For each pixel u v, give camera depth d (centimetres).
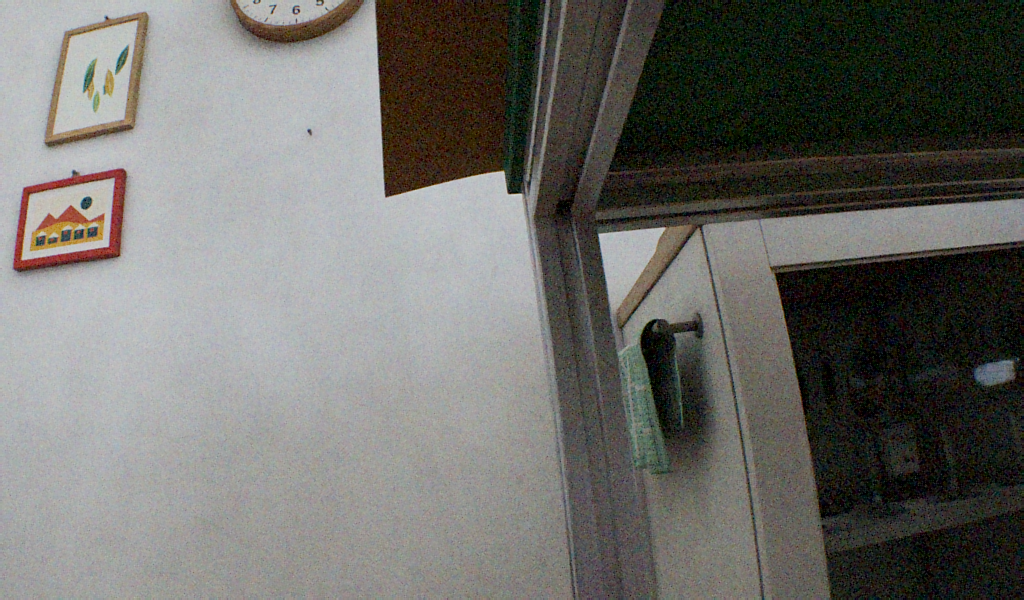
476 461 101.5
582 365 43.2
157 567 101.0
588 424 42.1
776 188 44.4
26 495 106.3
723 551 63.3
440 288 109.8
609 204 45.1
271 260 114.1
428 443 102.9
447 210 113.6
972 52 34.1
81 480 106.2
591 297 43.4
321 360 108.3
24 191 121.9
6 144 128.4
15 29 138.3
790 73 36.9
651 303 85.1
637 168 45.7
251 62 126.8
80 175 123.6
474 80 41.3
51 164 125.3
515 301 108.0
